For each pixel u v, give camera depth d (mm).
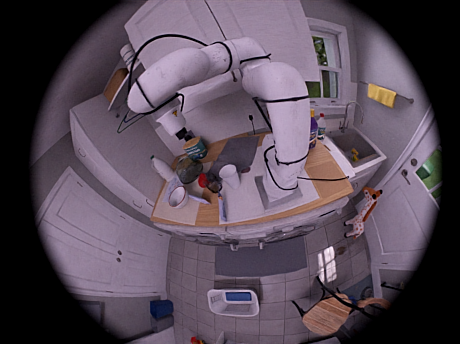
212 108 792
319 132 683
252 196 532
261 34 149
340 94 530
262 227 450
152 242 1158
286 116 130
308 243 916
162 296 609
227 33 149
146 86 91
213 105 772
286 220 429
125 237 740
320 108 666
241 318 405
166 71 87
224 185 640
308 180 468
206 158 902
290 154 181
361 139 565
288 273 755
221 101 749
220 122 895
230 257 1132
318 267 635
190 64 93
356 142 660
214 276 969
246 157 731
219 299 646
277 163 217
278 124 145
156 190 822
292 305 395
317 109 704
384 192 316
